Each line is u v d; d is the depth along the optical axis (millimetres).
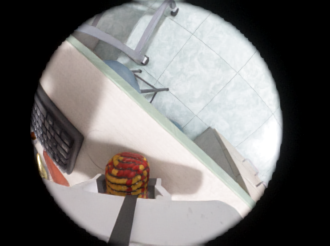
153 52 783
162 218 66
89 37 778
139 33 767
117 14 759
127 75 410
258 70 613
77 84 146
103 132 156
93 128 160
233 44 617
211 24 617
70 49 133
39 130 189
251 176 411
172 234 54
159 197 96
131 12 728
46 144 193
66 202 71
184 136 143
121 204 77
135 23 751
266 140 717
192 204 77
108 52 882
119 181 103
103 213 67
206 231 54
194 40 682
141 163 118
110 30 819
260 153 756
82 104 153
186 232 55
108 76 128
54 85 162
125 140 148
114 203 77
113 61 419
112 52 872
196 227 58
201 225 59
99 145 166
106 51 885
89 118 156
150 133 133
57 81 157
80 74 139
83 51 133
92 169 191
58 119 164
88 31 305
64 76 149
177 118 877
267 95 637
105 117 147
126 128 142
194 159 126
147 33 574
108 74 130
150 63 814
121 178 105
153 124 129
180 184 142
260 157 763
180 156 130
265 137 714
